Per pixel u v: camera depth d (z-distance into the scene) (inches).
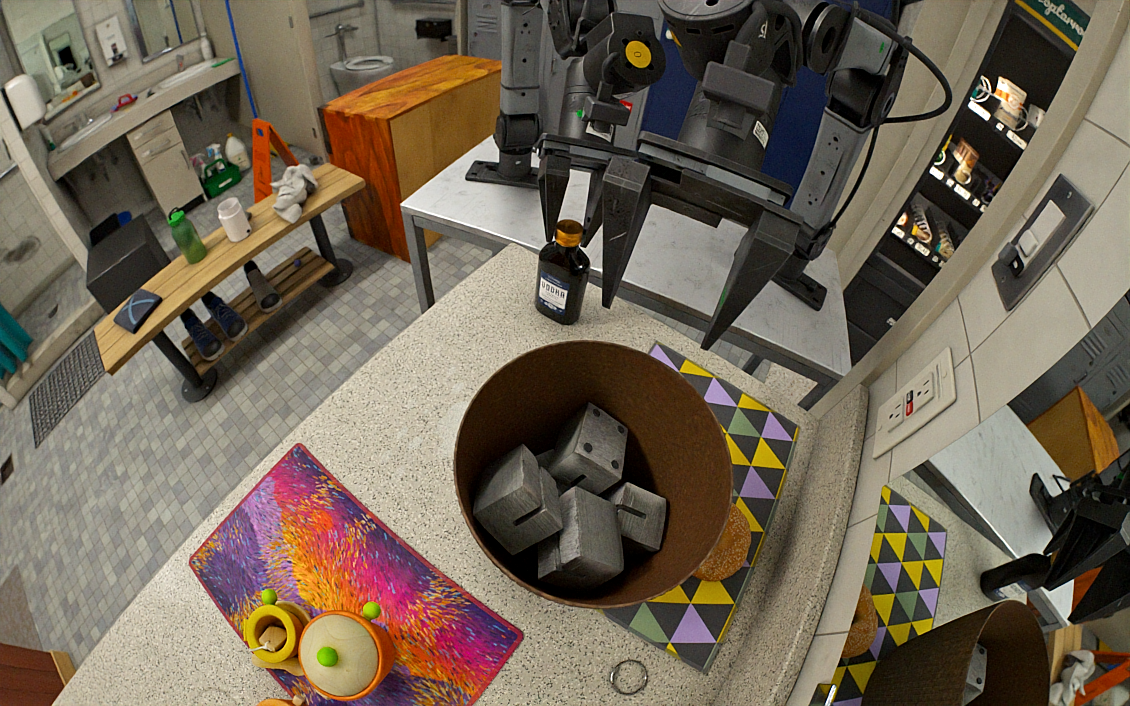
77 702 6.71
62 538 33.90
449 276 71.02
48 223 55.73
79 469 41.11
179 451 46.86
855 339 61.52
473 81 61.99
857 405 15.32
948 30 21.88
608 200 9.54
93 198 65.44
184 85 60.93
